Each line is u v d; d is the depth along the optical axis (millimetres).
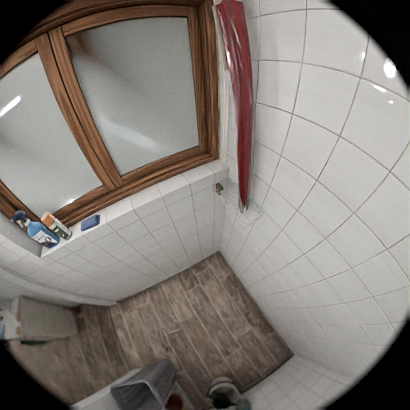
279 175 459
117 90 371
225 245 1399
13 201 313
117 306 1295
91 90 318
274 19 142
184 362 885
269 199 564
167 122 569
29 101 192
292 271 568
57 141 353
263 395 428
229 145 654
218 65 410
